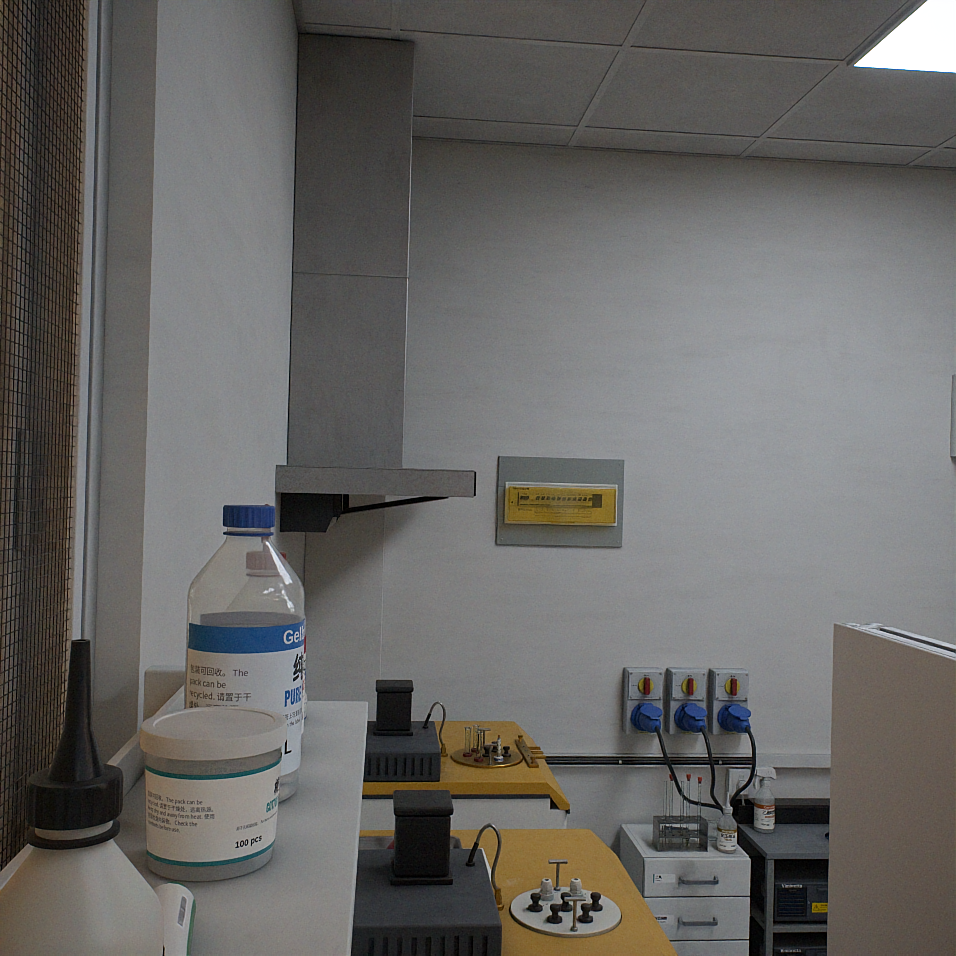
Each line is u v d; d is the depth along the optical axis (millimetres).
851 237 3551
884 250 3563
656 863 3128
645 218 3479
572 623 3450
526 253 3438
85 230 1003
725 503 3504
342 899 575
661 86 2910
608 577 3462
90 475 1032
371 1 2444
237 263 1680
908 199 3572
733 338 3509
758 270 3518
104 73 1045
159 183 1105
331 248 2621
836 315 3545
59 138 931
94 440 1041
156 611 1147
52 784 331
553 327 3447
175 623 1255
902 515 3566
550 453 3444
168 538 1199
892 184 3567
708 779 3494
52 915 320
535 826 2482
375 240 2632
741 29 2540
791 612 3526
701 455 3496
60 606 972
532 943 1614
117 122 1073
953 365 3587
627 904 1774
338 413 2621
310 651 3306
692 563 3491
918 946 822
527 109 3114
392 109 2637
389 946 1493
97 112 1032
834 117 3119
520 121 3219
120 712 1071
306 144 2615
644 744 3473
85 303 1008
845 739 952
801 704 3528
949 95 2930
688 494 3491
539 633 3438
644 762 3453
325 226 2619
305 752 878
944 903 787
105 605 1070
